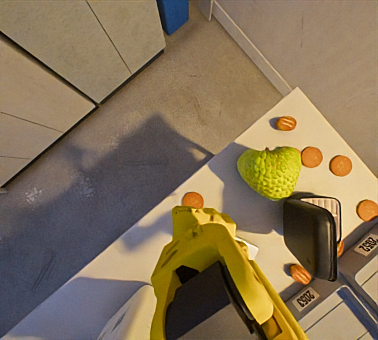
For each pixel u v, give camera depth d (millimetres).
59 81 799
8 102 721
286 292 285
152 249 287
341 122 977
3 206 1192
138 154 1192
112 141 1193
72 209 1190
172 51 1198
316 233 165
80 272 287
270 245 286
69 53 730
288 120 271
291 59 959
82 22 671
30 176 1194
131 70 1052
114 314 286
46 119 917
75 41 708
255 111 1191
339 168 282
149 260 287
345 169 282
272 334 50
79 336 286
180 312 52
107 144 1193
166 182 1189
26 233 1190
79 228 1188
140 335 201
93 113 1196
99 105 1197
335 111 960
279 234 286
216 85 1194
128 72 1048
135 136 1193
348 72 776
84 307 287
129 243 288
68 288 287
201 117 1192
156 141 1192
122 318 227
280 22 868
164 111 1194
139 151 1192
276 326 52
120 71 999
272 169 190
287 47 929
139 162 1191
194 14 1200
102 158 1193
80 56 772
